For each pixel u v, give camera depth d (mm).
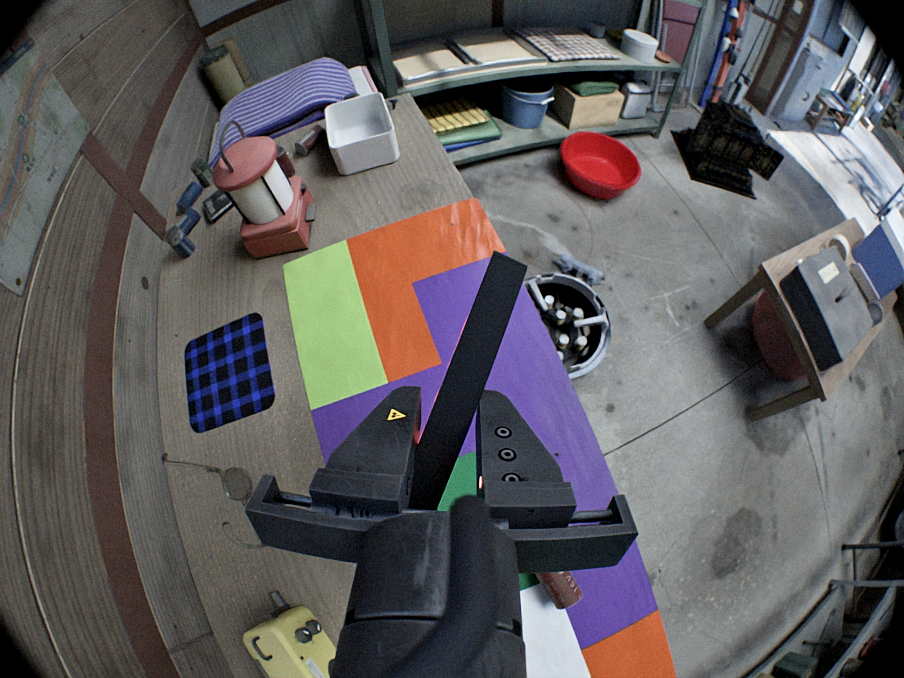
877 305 672
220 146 352
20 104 151
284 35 1062
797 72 1384
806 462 1025
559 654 320
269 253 533
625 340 1293
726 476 1070
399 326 484
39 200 241
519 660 74
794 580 831
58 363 273
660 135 1725
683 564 974
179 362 488
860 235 914
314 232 554
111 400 360
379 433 167
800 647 600
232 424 449
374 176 590
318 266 528
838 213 1524
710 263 1396
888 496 805
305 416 449
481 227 534
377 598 86
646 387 1224
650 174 1600
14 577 93
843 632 531
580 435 420
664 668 288
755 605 838
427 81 1138
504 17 1281
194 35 798
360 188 582
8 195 176
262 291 521
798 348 821
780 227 1468
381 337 480
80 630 139
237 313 511
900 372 1051
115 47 366
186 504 408
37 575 127
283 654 262
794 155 1735
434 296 497
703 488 1068
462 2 1166
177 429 449
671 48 1437
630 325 1313
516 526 129
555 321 1235
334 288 512
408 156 604
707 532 1004
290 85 790
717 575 931
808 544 880
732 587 897
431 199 562
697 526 1019
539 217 1513
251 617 350
